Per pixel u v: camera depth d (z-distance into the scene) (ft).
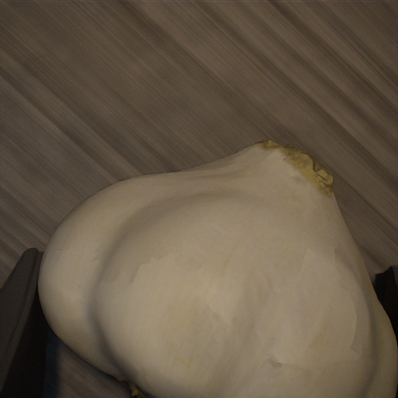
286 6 0.412
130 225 0.394
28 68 0.478
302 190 0.423
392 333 0.414
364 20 0.405
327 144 0.449
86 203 0.420
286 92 0.439
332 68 0.424
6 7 0.459
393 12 0.398
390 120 0.430
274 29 0.421
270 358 0.366
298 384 0.366
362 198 0.461
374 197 0.459
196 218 0.379
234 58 0.437
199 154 0.477
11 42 0.471
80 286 0.398
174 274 0.365
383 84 0.420
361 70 0.420
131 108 0.472
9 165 0.523
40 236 0.549
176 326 0.364
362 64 0.418
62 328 0.412
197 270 0.365
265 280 0.371
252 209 0.390
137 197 0.410
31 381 0.430
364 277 0.411
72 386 0.627
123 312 0.372
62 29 0.457
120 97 0.471
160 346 0.366
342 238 0.412
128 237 0.386
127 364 0.380
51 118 0.493
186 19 0.432
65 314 0.406
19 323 0.409
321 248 0.392
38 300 0.439
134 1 0.435
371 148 0.442
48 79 0.478
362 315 0.383
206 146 0.472
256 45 0.429
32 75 0.479
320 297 0.374
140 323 0.368
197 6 0.426
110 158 0.497
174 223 0.379
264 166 0.428
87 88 0.474
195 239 0.371
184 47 0.441
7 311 0.412
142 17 0.439
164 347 0.366
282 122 0.449
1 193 0.538
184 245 0.370
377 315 0.407
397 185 0.450
